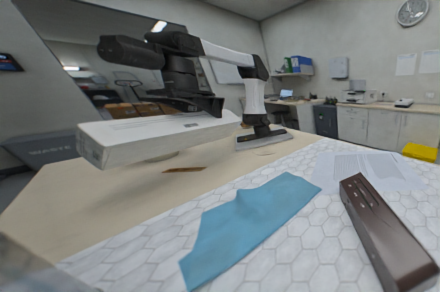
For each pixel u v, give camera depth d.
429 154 1.147
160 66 0.297
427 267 0.144
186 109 0.375
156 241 0.218
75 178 0.367
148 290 0.166
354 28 1.751
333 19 1.850
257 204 0.269
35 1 1.978
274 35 2.513
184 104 0.373
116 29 2.965
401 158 0.467
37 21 2.596
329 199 0.299
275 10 2.211
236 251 0.199
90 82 4.200
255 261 0.194
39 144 1.179
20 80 1.198
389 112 1.438
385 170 0.401
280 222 0.244
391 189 0.327
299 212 0.268
